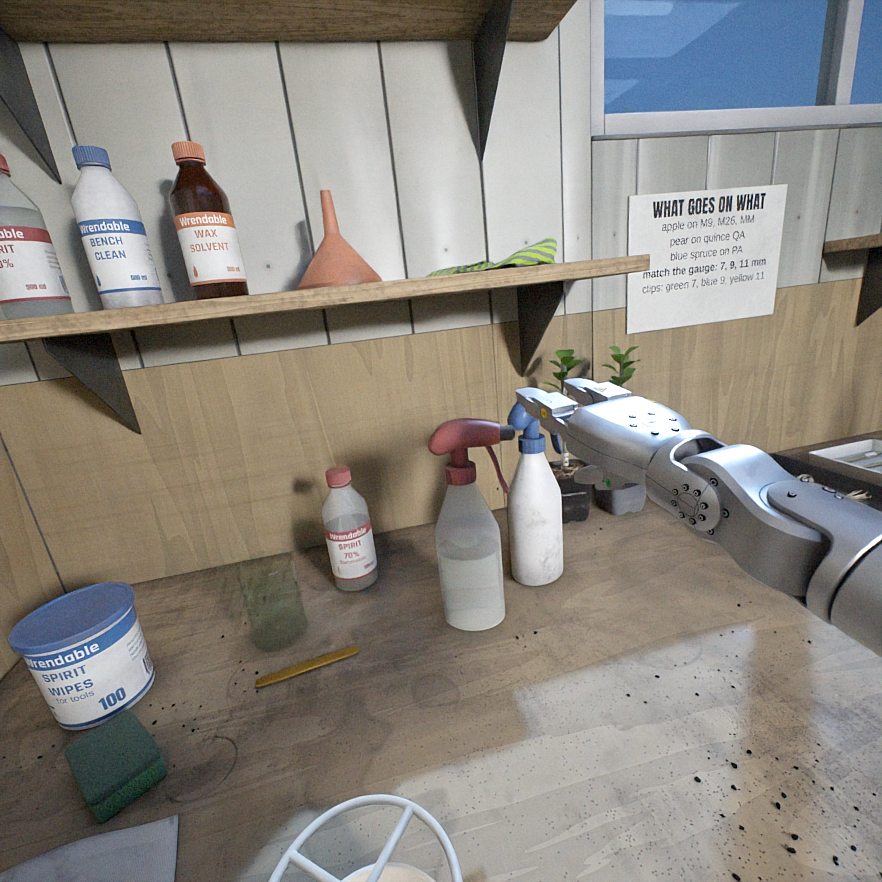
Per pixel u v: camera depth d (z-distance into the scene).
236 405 0.759
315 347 0.762
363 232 0.732
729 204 0.853
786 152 0.857
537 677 0.506
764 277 0.912
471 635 0.580
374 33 0.644
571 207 0.795
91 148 0.536
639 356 0.905
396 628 0.608
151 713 0.516
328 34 0.634
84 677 0.488
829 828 0.342
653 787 0.383
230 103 0.647
